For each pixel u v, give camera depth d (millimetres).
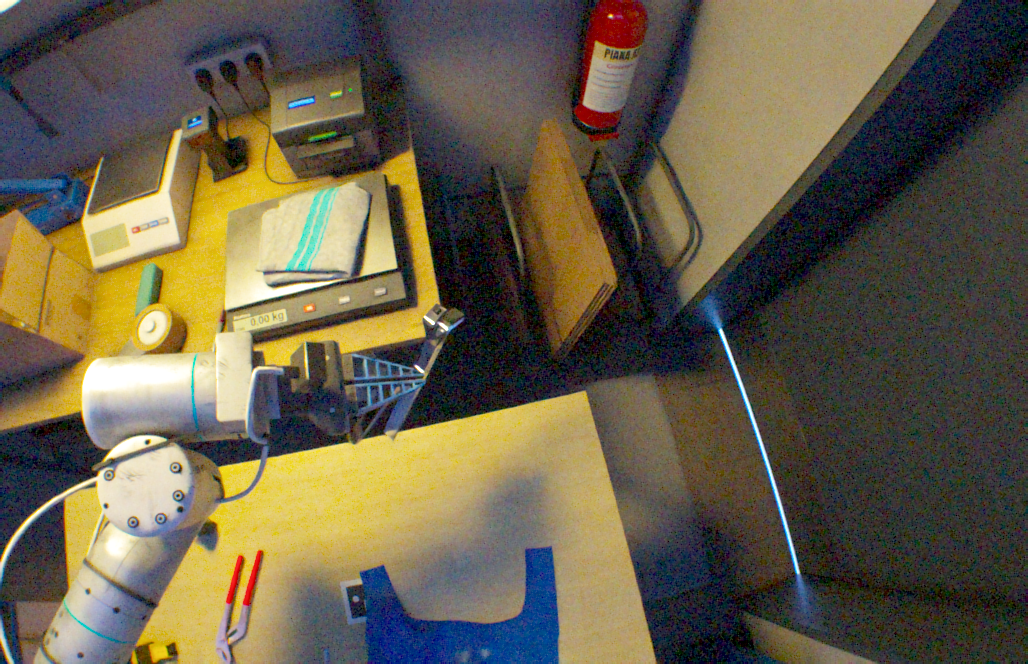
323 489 739
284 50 888
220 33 794
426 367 573
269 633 650
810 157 773
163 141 847
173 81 856
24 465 1156
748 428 1629
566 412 790
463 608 675
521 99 1209
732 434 1622
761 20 772
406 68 1030
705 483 1559
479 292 1698
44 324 669
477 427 780
